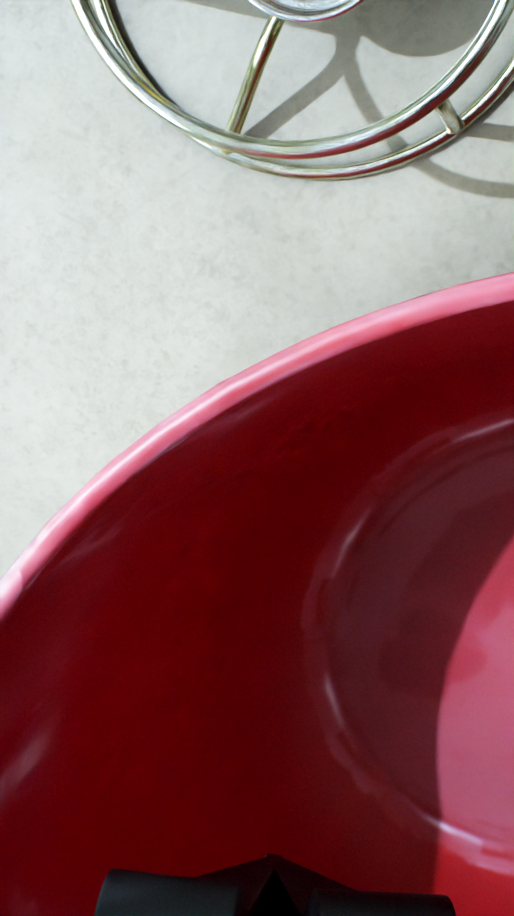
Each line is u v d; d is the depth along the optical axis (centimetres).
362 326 18.8
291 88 32.5
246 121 33.0
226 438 25.4
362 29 31.9
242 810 35.4
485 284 18.4
